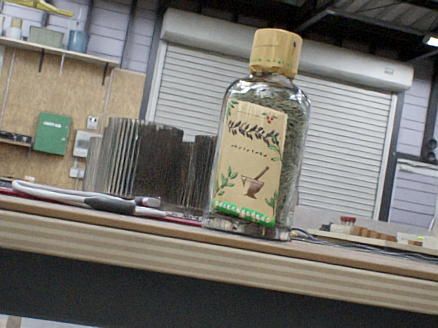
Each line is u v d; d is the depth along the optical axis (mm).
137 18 9405
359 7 9487
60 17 9208
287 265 413
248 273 408
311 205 9693
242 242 409
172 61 9352
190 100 9388
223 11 9655
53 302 424
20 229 382
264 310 451
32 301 421
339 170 9812
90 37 9014
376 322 467
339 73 9540
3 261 418
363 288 423
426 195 10184
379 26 9764
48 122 8880
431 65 10288
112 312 431
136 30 9397
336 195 9784
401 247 2919
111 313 431
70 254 387
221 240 406
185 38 9106
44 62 9038
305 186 9683
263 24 9770
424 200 10176
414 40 9869
